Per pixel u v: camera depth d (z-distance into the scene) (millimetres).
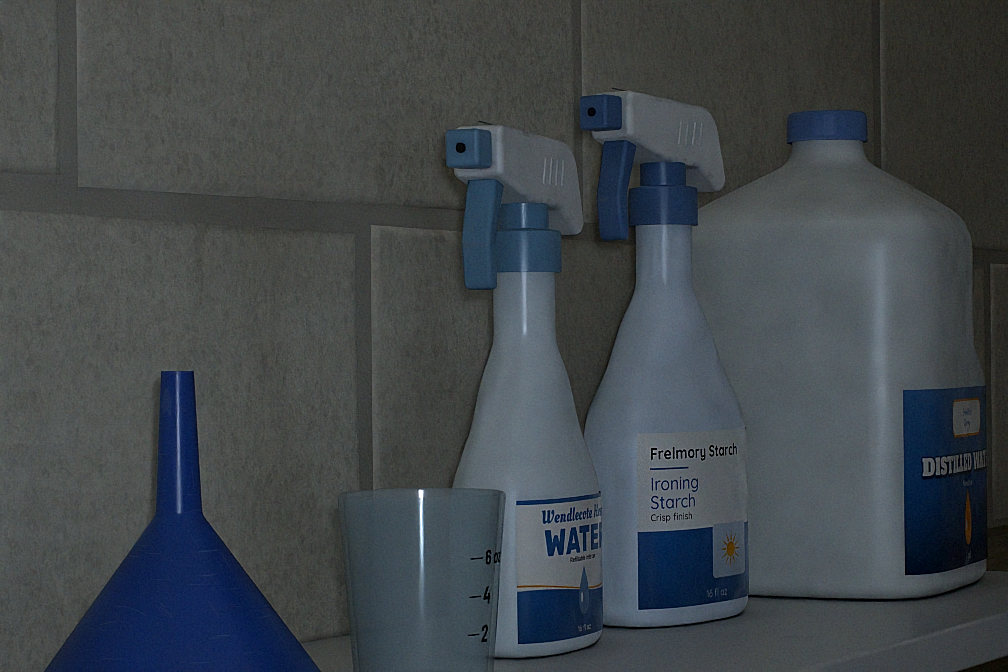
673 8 1440
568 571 1066
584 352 1347
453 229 1241
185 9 1061
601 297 1364
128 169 1028
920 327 1269
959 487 1304
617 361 1179
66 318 996
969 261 1329
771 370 1287
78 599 999
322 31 1145
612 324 1374
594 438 1167
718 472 1186
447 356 1231
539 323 1079
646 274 1192
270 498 1109
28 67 980
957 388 1303
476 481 1057
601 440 1164
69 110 1001
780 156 1560
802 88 1590
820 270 1276
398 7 1198
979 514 1340
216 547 903
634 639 1120
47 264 988
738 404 1214
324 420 1145
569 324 1334
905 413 1264
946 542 1284
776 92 1557
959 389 1306
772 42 1552
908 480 1265
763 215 1296
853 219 1273
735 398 1212
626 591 1157
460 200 1243
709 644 1099
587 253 1351
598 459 1165
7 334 967
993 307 1872
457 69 1242
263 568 1104
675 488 1162
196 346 1066
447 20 1235
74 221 1002
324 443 1144
